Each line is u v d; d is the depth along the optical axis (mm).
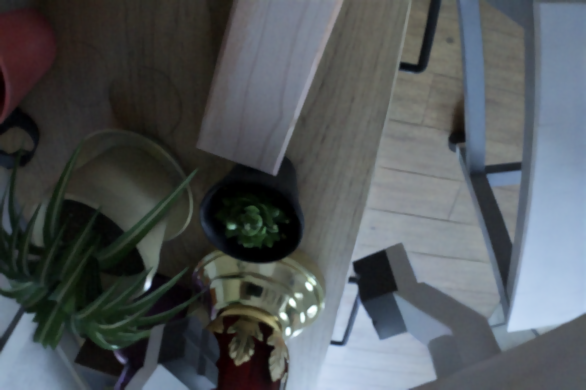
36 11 325
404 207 1172
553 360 57
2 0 324
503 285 599
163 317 330
